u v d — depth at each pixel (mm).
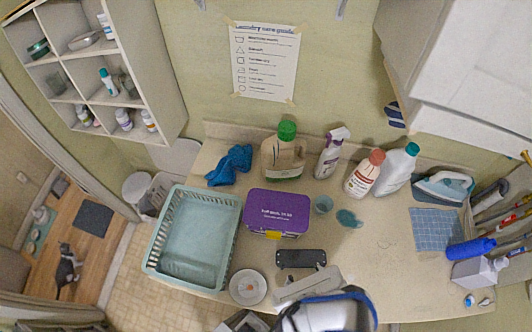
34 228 1390
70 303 919
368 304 269
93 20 513
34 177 1453
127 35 425
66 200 1624
